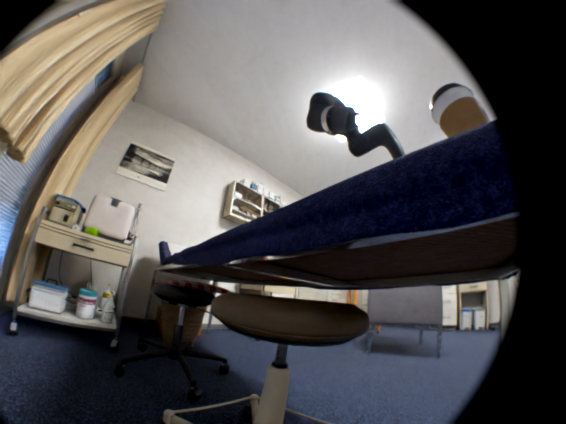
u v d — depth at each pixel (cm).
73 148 92.7
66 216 84.6
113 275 145.8
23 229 87.1
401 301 114.8
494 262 19.5
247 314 24.2
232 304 27.4
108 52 64.4
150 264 167.5
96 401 39.3
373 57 91.5
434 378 53.4
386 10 50.1
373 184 12.8
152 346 105.2
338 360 110.3
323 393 65.2
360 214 14.1
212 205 220.7
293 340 21.6
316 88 140.9
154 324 157.1
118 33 59.6
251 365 100.8
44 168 91.7
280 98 162.5
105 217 103.6
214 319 195.3
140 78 149.2
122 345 93.0
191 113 198.0
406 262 31.4
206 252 45.4
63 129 96.5
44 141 80.5
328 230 16.9
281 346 33.4
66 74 45.4
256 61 127.1
